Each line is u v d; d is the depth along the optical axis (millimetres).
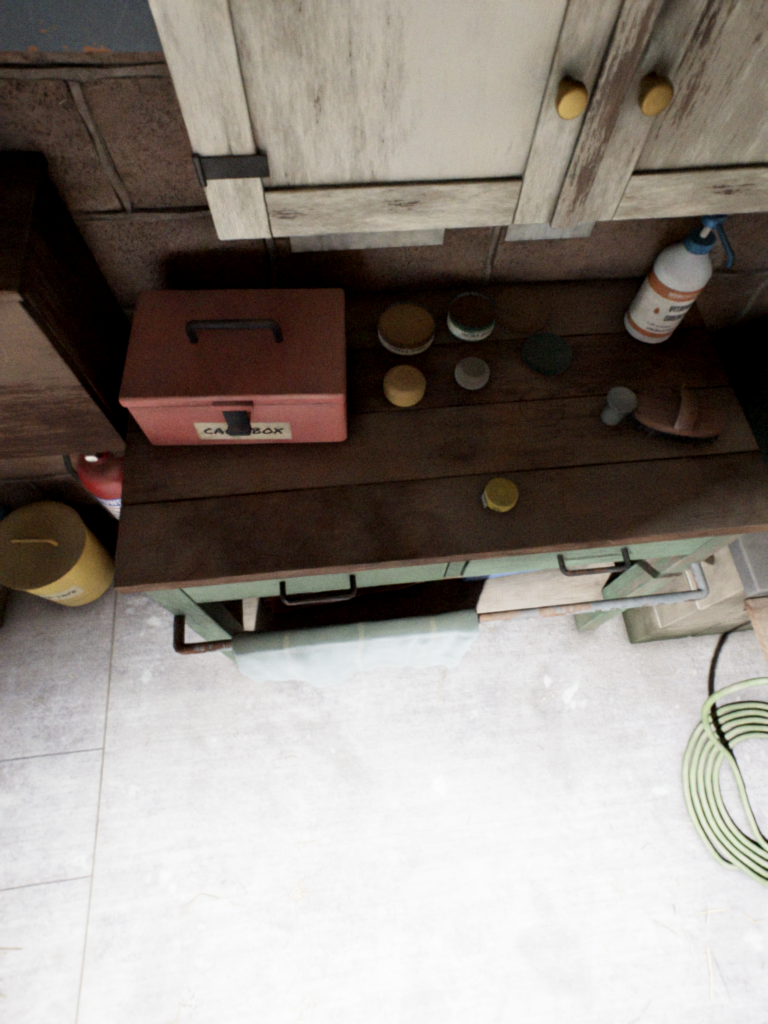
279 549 905
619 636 1756
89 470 1367
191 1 470
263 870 1478
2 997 1363
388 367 1056
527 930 1444
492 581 1559
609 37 527
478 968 1410
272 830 1515
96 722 1609
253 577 899
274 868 1481
